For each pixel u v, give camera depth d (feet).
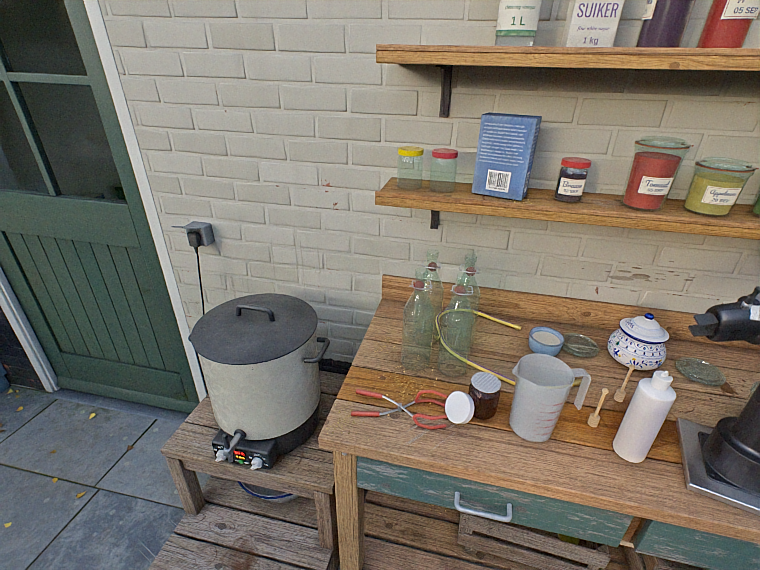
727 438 2.611
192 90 3.980
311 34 3.509
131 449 6.157
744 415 2.543
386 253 4.367
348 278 4.626
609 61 2.596
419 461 2.781
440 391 3.329
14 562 4.802
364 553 4.040
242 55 3.726
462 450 2.834
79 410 6.798
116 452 6.106
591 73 3.201
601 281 3.991
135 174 4.639
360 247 4.404
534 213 3.155
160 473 5.817
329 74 3.631
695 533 2.569
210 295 5.226
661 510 2.499
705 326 2.154
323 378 5.220
